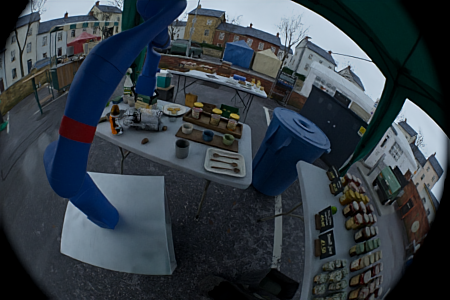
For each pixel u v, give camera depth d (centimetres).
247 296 40.6
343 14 43.1
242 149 81.9
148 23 16.4
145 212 38.9
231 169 65.4
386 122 70.6
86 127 15.5
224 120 100.8
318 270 27.1
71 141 13.2
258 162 138.8
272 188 134.1
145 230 33.9
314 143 90.1
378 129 84.0
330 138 211.1
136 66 110.7
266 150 127.4
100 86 15.2
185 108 102.7
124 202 38.7
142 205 40.5
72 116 12.6
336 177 72.2
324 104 209.1
